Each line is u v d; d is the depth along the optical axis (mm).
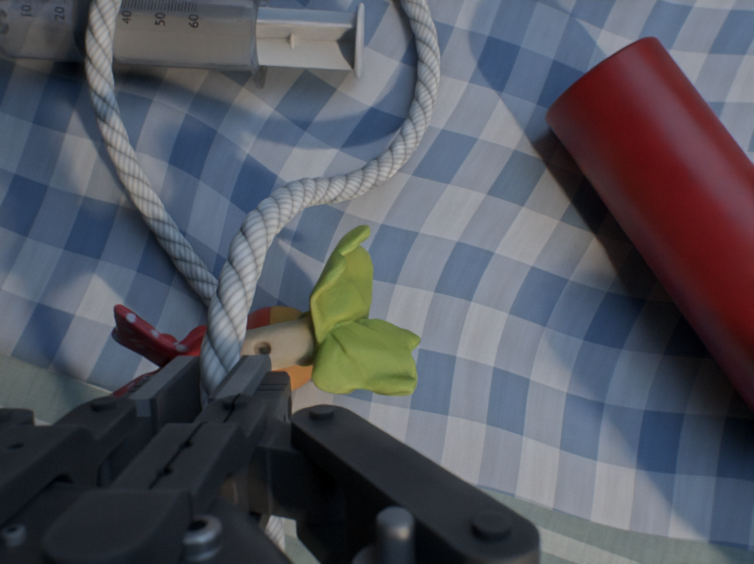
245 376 148
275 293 284
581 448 274
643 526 271
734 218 236
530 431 275
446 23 307
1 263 284
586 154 263
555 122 270
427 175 294
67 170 292
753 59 306
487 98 301
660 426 277
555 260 289
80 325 280
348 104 299
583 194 294
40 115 296
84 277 284
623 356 282
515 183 294
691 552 270
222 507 89
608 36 306
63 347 279
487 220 291
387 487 92
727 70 305
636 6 309
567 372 280
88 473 108
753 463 274
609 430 276
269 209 189
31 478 91
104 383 277
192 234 288
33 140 294
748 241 235
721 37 307
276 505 120
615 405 278
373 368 210
